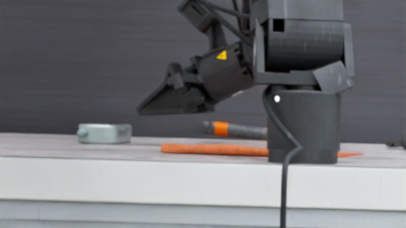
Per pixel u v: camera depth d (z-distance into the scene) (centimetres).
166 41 156.4
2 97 157.1
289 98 73.5
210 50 109.5
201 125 130.0
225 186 72.2
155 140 132.4
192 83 108.3
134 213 73.3
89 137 107.7
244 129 127.2
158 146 106.2
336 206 72.3
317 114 73.5
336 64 75.1
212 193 72.2
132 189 72.2
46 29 156.7
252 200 72.2
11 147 90.1
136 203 72.4
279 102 73.9
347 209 72.4
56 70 156.9
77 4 156.5
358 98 156.1
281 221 68.0
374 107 156.0
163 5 156.3
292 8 75.5
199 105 113.0
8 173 72.2
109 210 73.2
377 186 72.2
